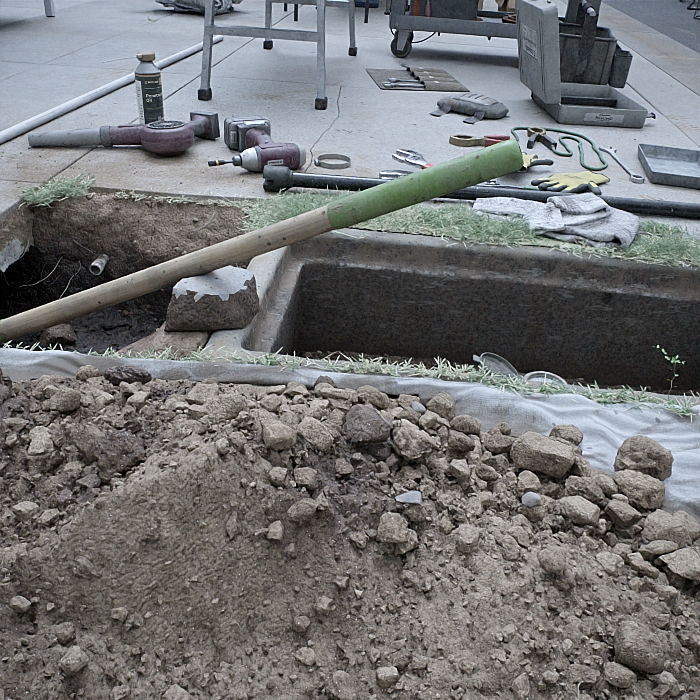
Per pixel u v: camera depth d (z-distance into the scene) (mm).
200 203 1523
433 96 2491
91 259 1580
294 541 594
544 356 1485
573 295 1394
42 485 681
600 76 2568
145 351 1030
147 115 1821
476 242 1403
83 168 1642
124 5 4098
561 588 589
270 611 577
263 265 1259
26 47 2862
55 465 697
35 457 709
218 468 561
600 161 1935
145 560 511
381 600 589
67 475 661
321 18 2136
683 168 1920
